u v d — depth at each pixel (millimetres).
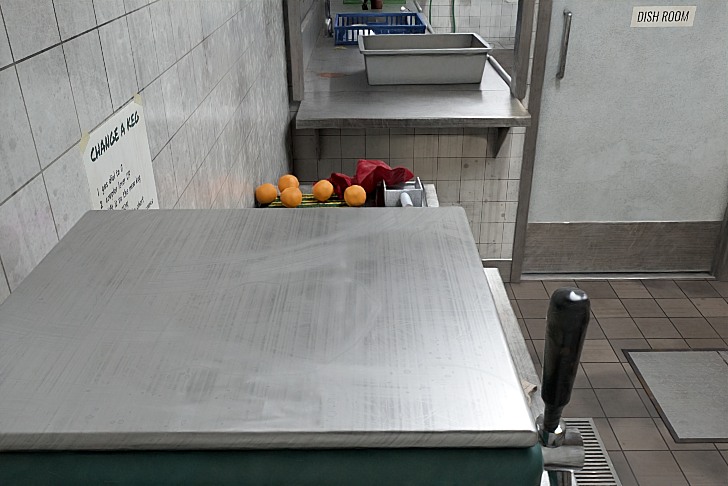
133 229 545
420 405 349
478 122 2358
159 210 579
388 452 337
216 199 1333
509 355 388
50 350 396
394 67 2735
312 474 335
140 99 882
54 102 645
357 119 2353
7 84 561
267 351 393
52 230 639
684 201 2872
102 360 386
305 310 432
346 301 442
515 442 331
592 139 2742
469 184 2769
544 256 2996
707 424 2153
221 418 341
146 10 918
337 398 354
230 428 334
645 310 2768
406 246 513
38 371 378
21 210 582
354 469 334
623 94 2655
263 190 1763
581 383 2348
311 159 2717
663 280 2988
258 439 331
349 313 429
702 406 2230
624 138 2740
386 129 2658
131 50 858
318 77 2921
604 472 1977
